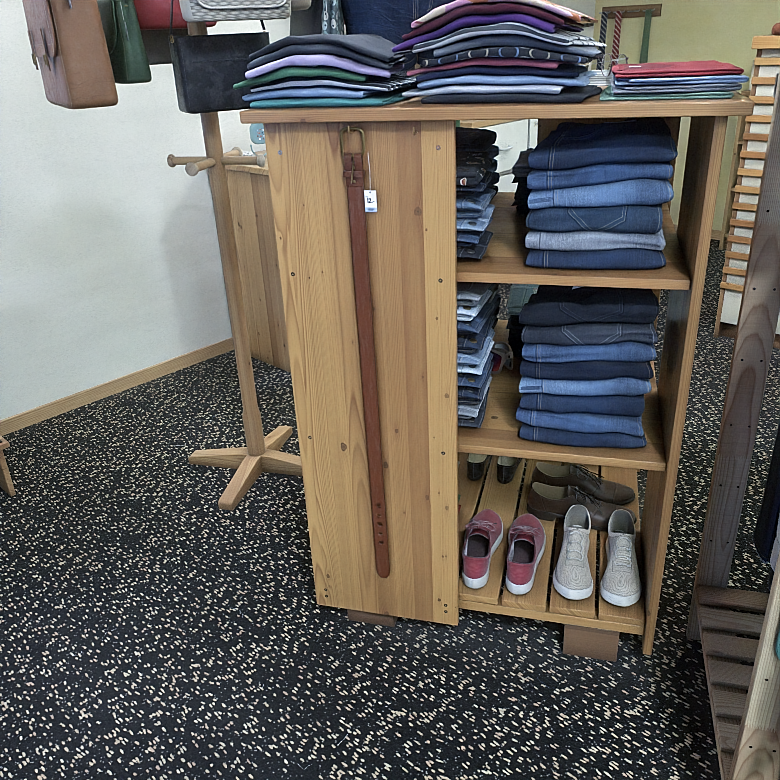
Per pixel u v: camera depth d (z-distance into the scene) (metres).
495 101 1.242
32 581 2.038
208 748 1.535
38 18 1.706
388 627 1.824
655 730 1.529
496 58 1.226
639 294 1.410
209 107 1.823
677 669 1.669
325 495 1.674
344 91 1.293
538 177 1.320
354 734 1.551
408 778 1.455
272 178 1.385
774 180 1.291
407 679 1.676
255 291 3.192
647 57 4.675
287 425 2.787
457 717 1.578
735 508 1.575
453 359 1.450
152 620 1.881
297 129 1.334
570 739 1.518
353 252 1.397
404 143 1.296
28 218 2.674
